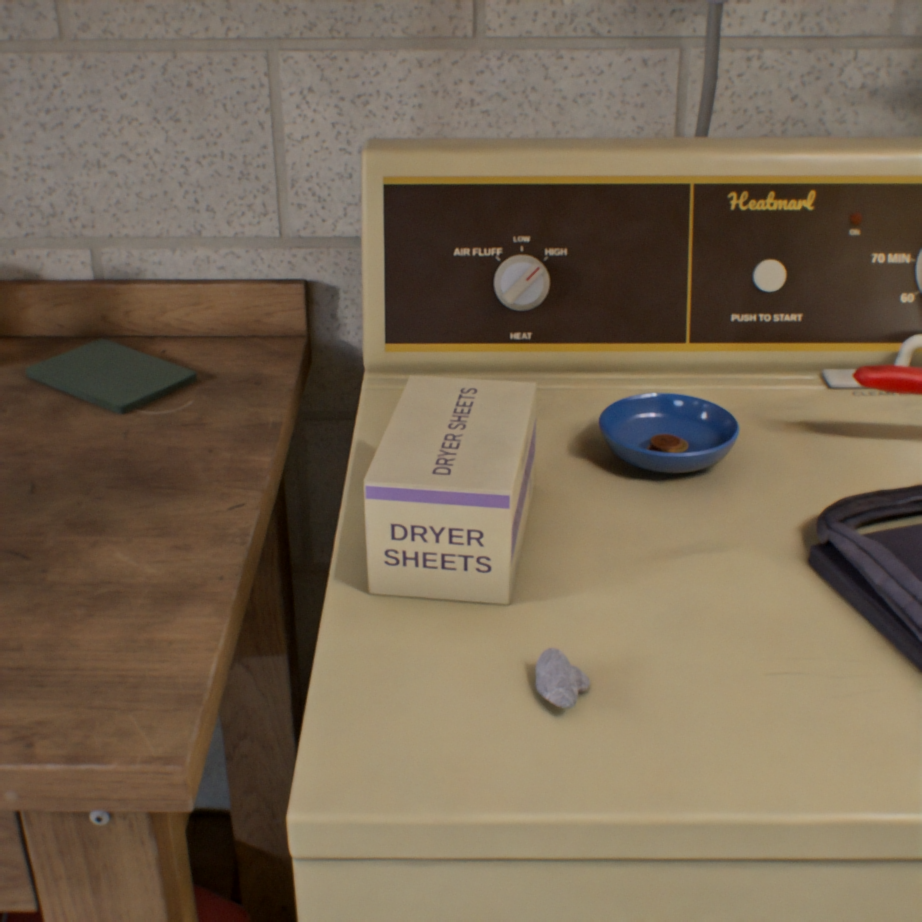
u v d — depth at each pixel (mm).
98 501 1096
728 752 732
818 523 909
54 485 1121
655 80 1297
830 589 875
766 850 697
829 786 707
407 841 696
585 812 691
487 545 841
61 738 830
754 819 688
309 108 1313
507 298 1145
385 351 1181
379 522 845
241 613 997
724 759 727
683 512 966
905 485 999
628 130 1321
